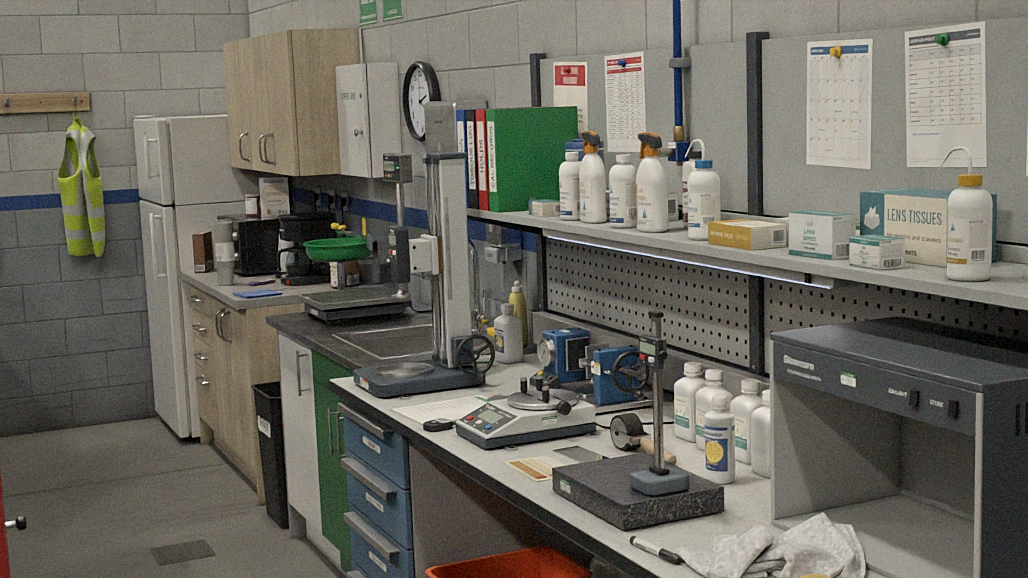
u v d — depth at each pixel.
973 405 2.033
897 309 2.753
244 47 6.284
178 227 6.716
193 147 6.702
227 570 4.999
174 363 6.791
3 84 6.975
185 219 6.726
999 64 2.440
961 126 2.540
